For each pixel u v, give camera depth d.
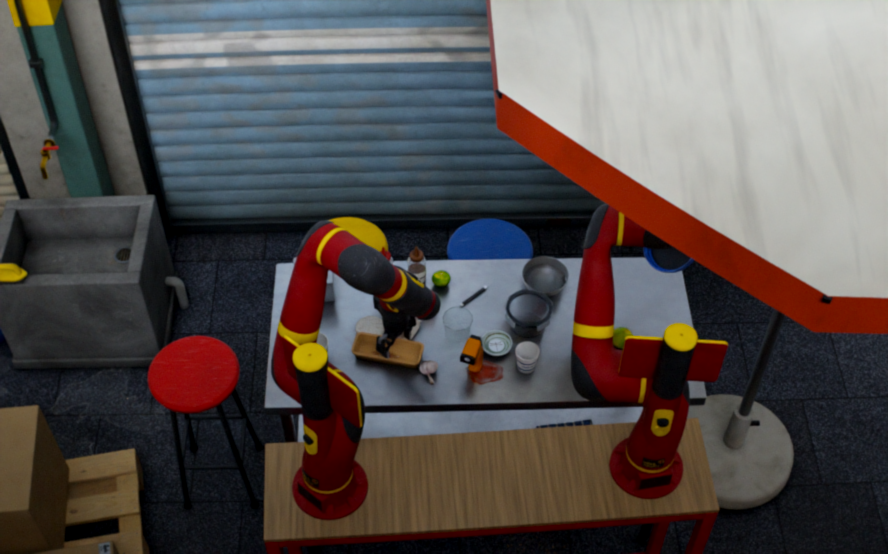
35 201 4.488
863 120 2.285
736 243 2.220
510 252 4.168
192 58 4.372
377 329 3.540
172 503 4.265
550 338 3.551
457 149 4.808
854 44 2.377
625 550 4.203
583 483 3.237
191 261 4.999
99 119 4.494
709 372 2.931
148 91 4.468
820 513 4.313
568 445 3.313
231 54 4.353
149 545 4.154
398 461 3.265
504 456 3.285
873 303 2.149
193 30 4.248
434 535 3.161
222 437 4.451
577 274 3.713
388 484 3.218
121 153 4.647
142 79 4.434
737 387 4.665
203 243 5.065
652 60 2.436
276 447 3.281
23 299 4.286
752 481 4.298
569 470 3.262
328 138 4.726
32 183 4.747
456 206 5.078
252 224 5.072
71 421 4.472
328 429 2.914
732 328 4.852
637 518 3.187
